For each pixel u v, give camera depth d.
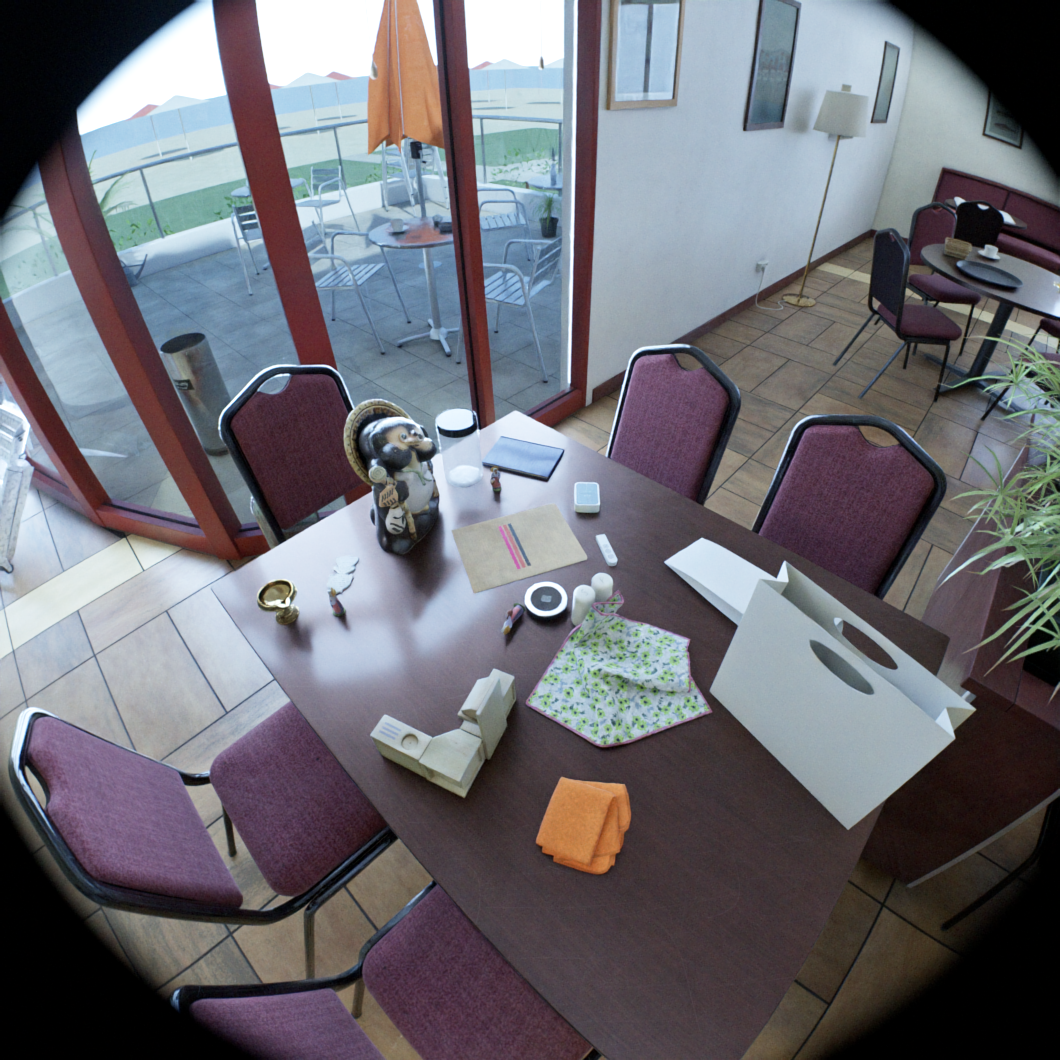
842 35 3.303
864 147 4.586
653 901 0.689
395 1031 1.071
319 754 1.116
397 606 1.074
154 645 1.869
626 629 1.021
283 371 1.466
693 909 0.679
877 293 2.965
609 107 2.094
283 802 1.038
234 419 1.396
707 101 2.569
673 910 0.680
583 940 0.656
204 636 1.904
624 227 2.568
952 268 2.779
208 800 1.466
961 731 0.898
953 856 1.048
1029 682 0.790
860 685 0.722
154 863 0.720
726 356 3.504
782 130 3.282
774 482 1.454
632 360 1.652
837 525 1.356
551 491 1.335
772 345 3.634
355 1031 0.698
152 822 0.804
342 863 1.020
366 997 1.124
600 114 2.100
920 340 2.836
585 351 2.807
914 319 2.866
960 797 0.965
